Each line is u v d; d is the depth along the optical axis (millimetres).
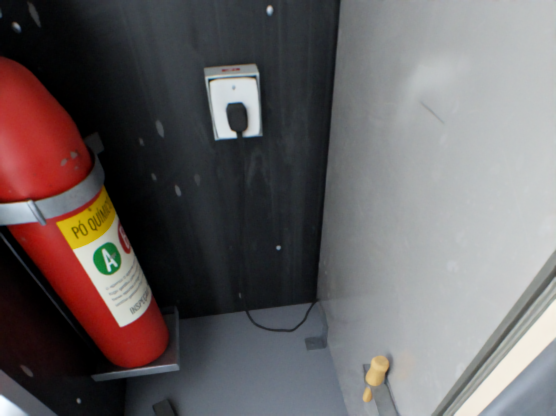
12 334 517
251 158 699
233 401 904
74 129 443
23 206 435
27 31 510
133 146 651
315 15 541
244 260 899
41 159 415
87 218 489
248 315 993
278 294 1016
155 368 743
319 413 884
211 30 538
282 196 773
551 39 207
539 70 217
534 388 274
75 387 672
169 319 826
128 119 615
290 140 682
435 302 377
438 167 335
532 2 215
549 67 210
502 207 263
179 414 888
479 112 272
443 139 322
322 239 829
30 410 525
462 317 333
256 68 569
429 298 388
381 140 447
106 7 502
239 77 563
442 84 311
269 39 556
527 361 265
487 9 250
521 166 241
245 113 578
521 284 256
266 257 902
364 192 529
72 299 583
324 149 705
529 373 267
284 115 646
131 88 581
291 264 933
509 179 253
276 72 592
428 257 377
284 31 551
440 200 340
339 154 616
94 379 743
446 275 349
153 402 905
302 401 901
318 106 642
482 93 266
